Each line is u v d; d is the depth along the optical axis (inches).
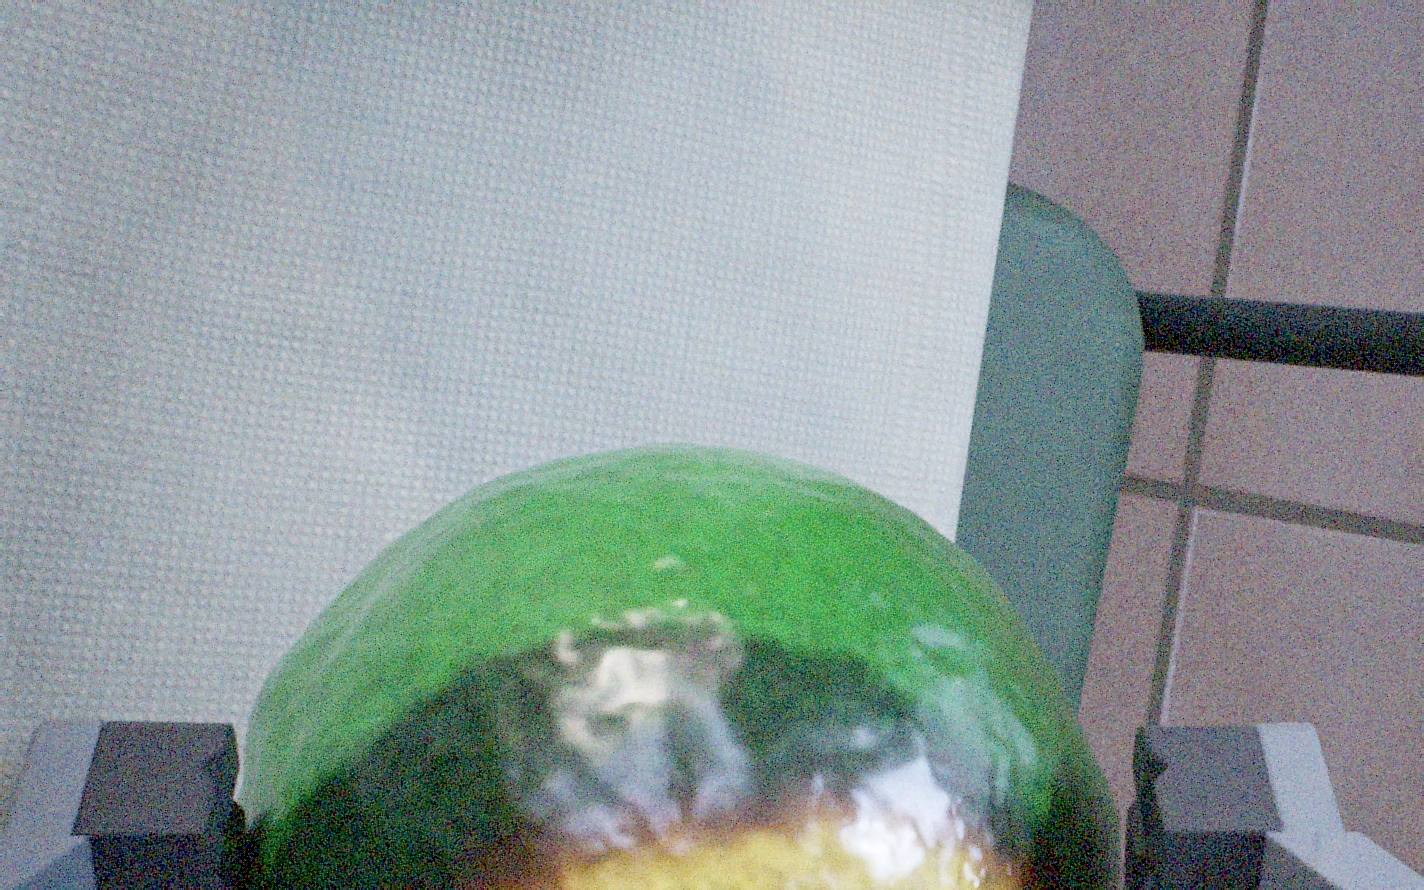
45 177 12.44
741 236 14.32
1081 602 30.22
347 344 13.25
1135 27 52.20
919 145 14.84
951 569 10.35
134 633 12.85
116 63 12.56
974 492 29.25
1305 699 56.21
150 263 12.72
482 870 9.30
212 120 12.81
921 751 9.61
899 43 14.71
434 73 13.35
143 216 12.69
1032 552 29.73
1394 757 57.68
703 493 10.03
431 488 13.55
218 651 13.07
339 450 13.29
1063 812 10.09
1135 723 53.92
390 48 13.22
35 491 12.56
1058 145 51.54
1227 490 54.64
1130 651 53.67
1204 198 53.48
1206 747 9.93
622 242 13.96
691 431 14.28
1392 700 57.48
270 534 13.15
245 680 13.16
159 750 9.55
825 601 9.76
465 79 13.44
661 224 14.07
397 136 13.28
